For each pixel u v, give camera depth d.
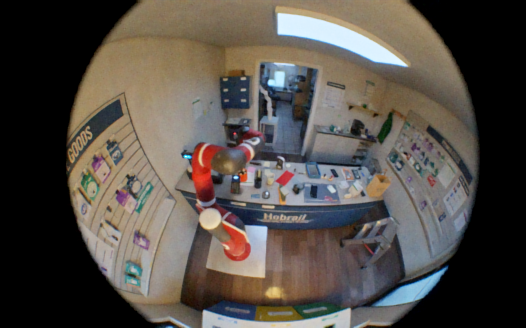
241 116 2.625
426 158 0.986
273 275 1.175
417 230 0.866
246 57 1.838
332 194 1.212
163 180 0.925
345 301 0.709
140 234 0.490
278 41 1.353
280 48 1.721
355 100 2.215
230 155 0.444
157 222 0.693
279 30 0.778
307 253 1.436
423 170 0.990
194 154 0.465
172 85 0.858
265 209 1.261
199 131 1.580
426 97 0.824
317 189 1.261
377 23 0.237
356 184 1.158
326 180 1.371
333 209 1.259
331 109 2.418
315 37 0.830
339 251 1.413
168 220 0.926
